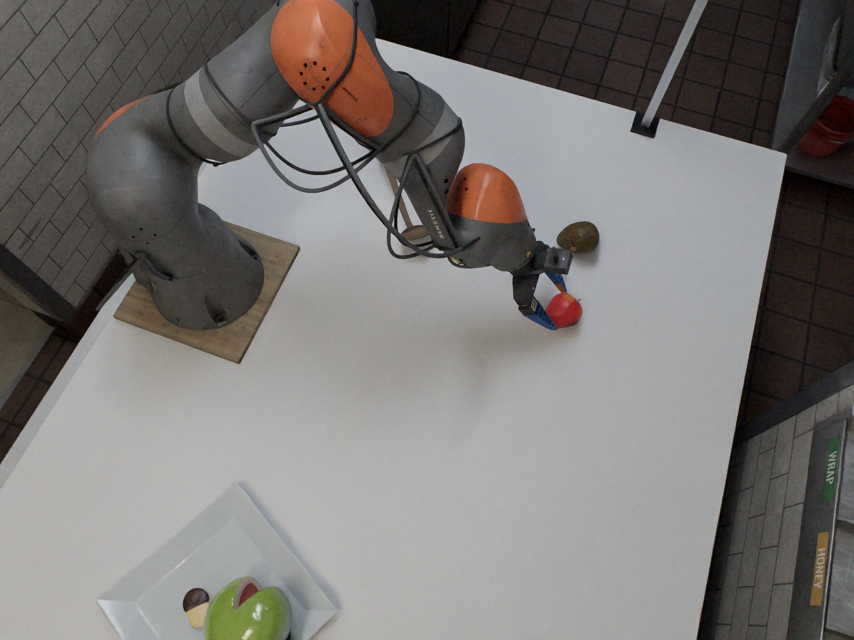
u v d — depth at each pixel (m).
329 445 1.293
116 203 1.013
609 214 1.517
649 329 1.399
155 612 1.162
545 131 1.615
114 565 1.201
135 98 2.076
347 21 0.827
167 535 1.223
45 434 1.300
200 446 1.291
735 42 2.836
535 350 1.378
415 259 1.466
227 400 1.330
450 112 0.985
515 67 2.773
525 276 1.229
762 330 2.282
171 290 1.281
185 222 1.083
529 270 1.220
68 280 2.055
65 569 1.198
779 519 1.345
